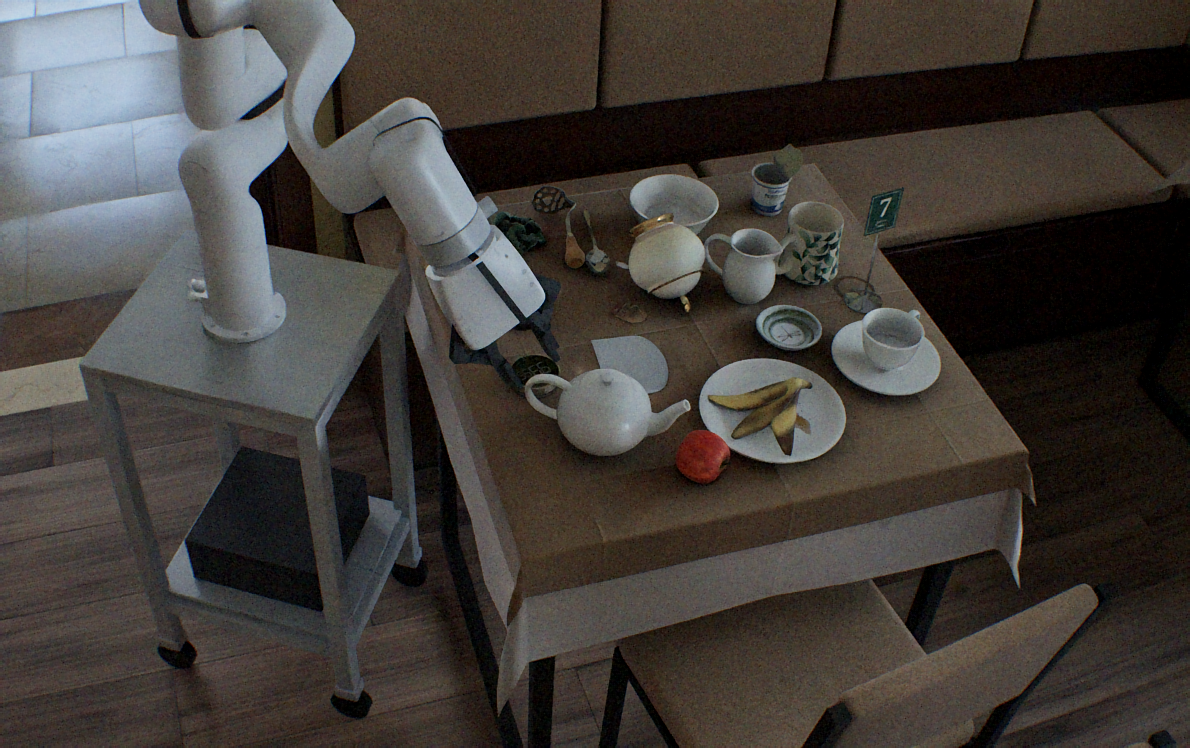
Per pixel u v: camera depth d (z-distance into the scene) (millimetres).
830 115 2906
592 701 2280
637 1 2497
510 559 1605
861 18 2699
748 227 2077
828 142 2928
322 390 1768
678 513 1616
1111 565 2571
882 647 1836
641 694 1815
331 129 2546
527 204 2091
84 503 2547
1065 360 3048
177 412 2757
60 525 2500
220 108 1596
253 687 2255
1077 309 2984
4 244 3166
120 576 2417
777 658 1814
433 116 1322
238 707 2222
